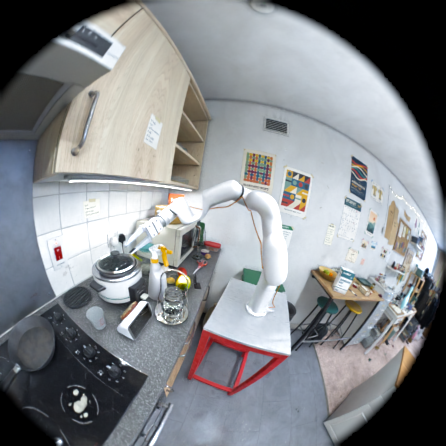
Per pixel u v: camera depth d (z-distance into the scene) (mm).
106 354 275
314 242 1051
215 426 366
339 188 826
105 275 446
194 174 1182
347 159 693
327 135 702
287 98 600
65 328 284
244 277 1113
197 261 990
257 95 707
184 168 1188
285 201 1046
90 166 244
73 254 492
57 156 150
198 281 779
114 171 326
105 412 99
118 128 271
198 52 326
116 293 449
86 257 576
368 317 595
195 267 927
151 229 613
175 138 580
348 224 873
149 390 213
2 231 133
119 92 199
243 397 614
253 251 1252
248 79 536
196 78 618
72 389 110
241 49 251
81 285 527
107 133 247
